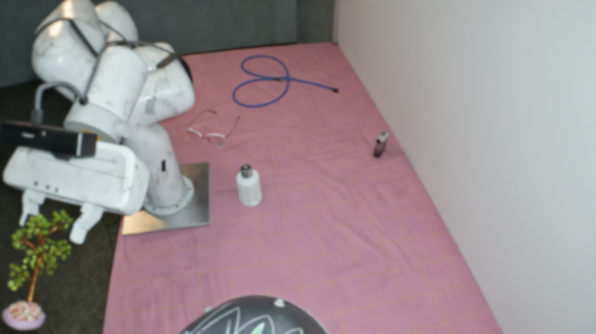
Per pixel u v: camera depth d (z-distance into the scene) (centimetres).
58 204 170.6
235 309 38.5
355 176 85.5
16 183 38.2
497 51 50.8
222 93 112.3
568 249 41.6
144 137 61.9
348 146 93.4
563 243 42.4
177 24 265.7
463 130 63.7
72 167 38.7
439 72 68.9
